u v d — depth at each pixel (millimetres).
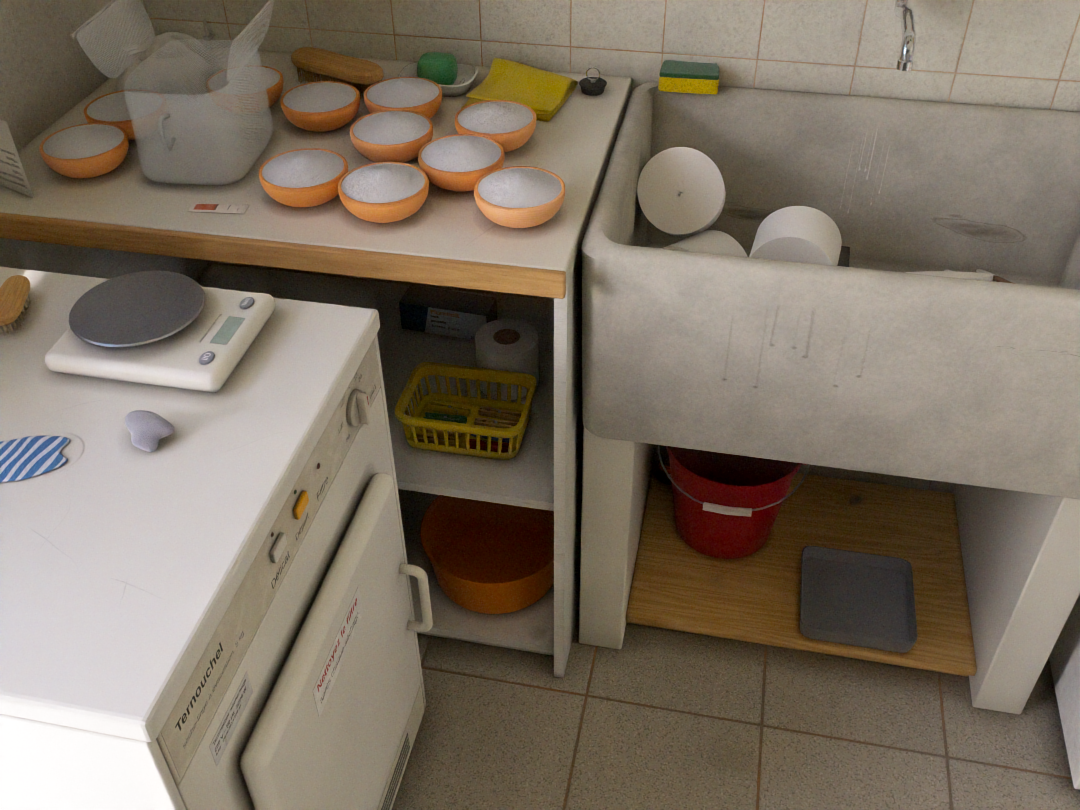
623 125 1632
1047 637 1687
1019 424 1382
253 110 1515
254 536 1013
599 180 1515
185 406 1154
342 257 1358
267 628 1088
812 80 1704
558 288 1319
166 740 900
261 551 1047
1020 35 1596
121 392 1174
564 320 1388
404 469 1702
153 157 1560
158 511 1033
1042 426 1377
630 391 1482
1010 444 1406
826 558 2013
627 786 1730
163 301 1221
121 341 1162
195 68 1567
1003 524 1784
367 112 1668
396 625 1445
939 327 1312
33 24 1586
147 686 878
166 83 1546
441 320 1956
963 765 1750
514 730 1812
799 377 1406
